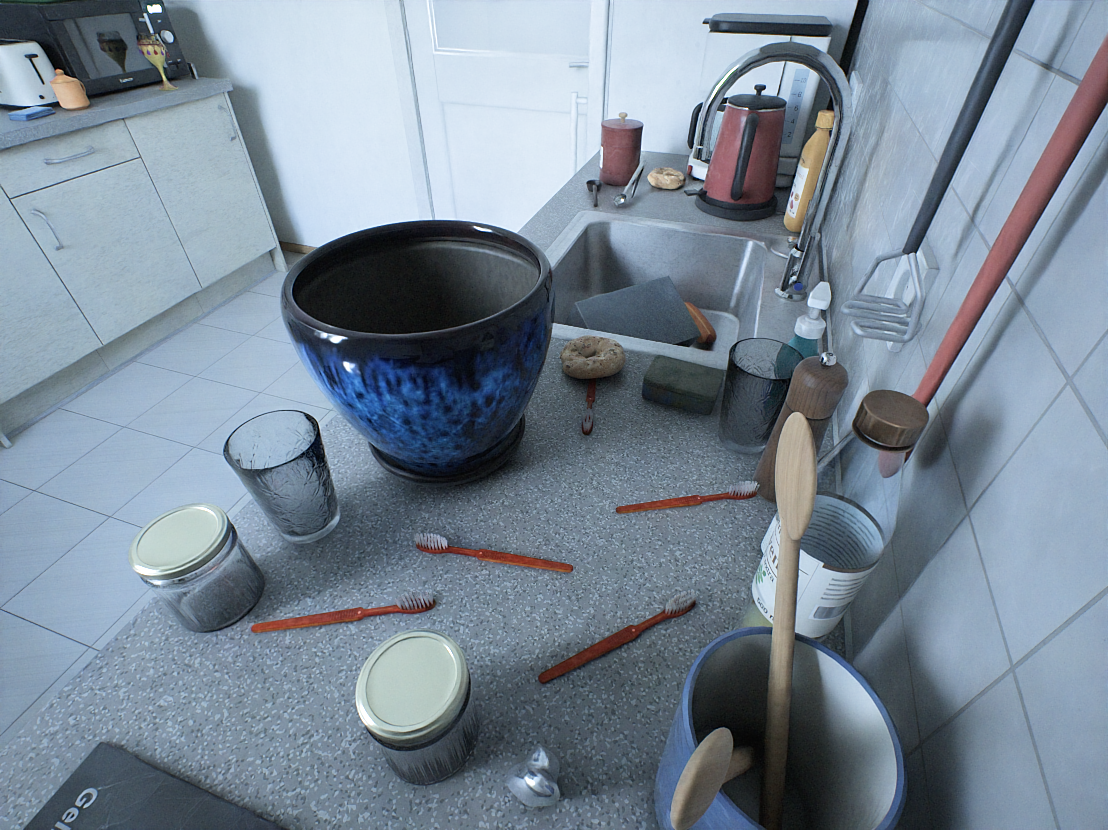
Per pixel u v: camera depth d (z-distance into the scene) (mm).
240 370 2314
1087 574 228
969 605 309
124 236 2167
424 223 611
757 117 1074
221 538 448
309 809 385
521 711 435
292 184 2909
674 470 634
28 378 1963
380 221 2875
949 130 520
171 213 2325
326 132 2655
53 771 402
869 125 919
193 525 457
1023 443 293
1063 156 261
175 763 406
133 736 420
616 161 1334
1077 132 254
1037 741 235
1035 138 353
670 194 1329
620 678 455
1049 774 225
